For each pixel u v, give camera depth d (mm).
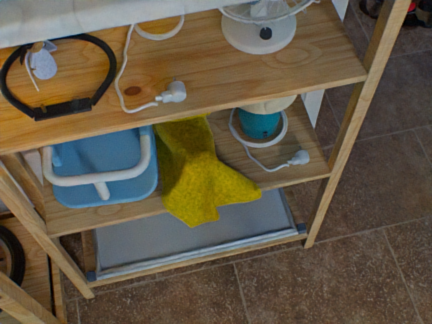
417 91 2409
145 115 1087
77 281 1790
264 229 1901
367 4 2680
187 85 1123
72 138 1078
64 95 1117
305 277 2000
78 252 2068
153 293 1982
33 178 1790
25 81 1137
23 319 1484
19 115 1094
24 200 1288
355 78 1127
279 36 1156
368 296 1959
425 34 2574
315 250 2051
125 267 1833
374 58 1081
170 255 1851
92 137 1552
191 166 1405
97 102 1105
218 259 2041
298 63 1145
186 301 1965
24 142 1062
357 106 1228
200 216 1515
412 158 2240
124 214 1463
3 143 1062
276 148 1555
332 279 1994
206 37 1187
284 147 1556
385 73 2463
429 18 2625
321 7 1224
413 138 2288
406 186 2176
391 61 2497
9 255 1879
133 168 1358
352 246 2055
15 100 1095
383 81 2441
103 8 637
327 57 1152
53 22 633
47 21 631
